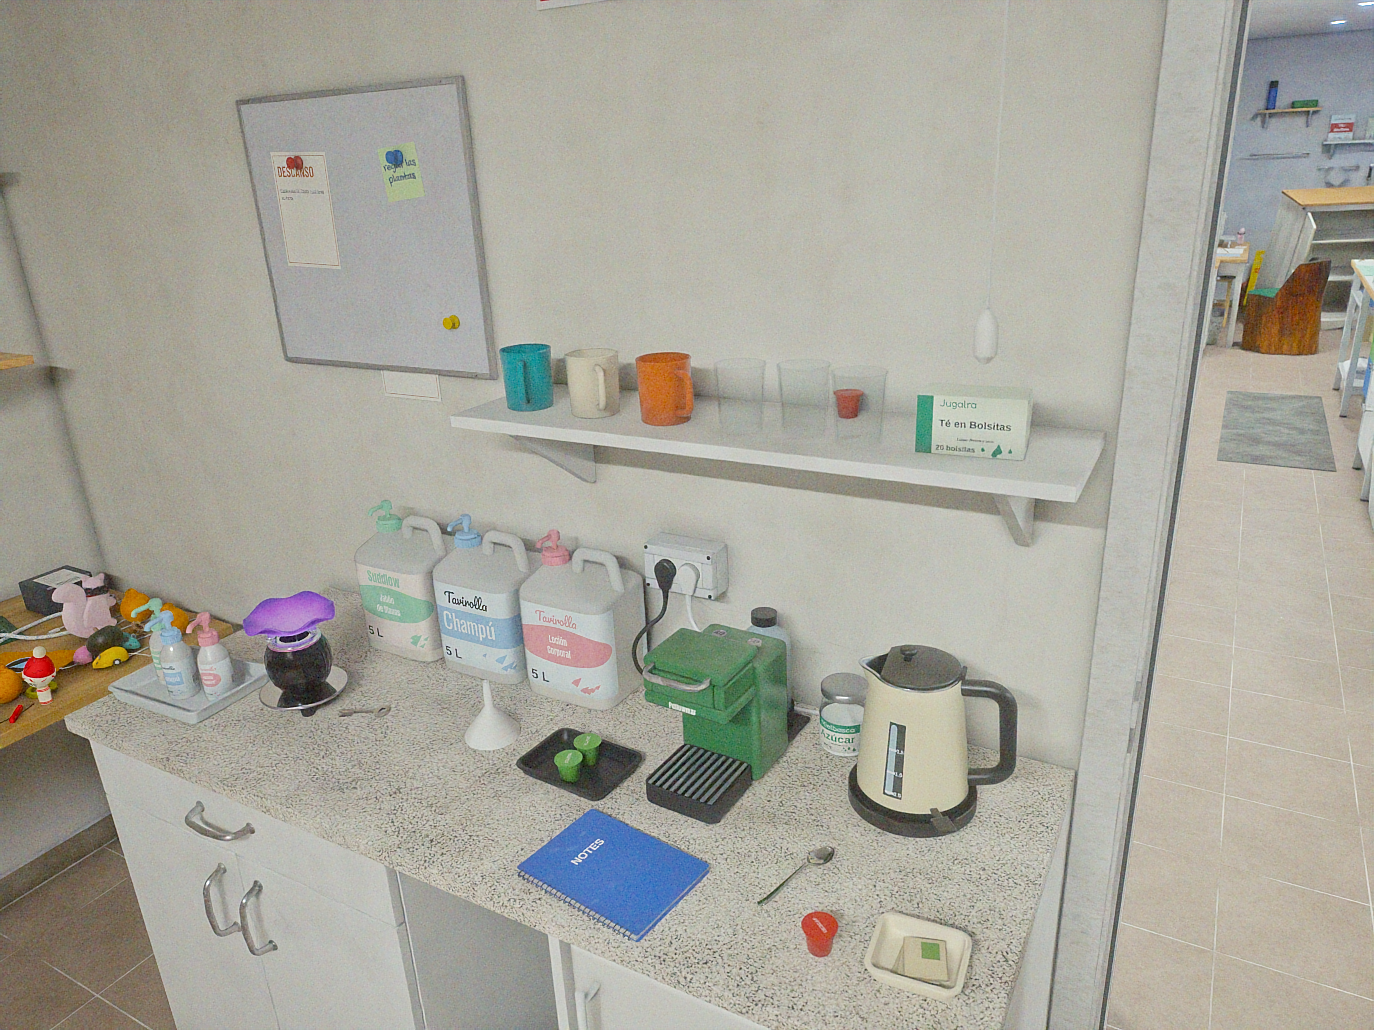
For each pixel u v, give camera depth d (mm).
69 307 2345
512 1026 1744
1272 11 7236
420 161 1660
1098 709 1375
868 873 1249
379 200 1735
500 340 1713
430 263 1724
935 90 1228
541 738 1576
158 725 1667
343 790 1468
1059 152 1182
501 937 1677
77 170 2154
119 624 2287
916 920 1137
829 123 1307
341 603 2104
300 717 1671
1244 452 5630
